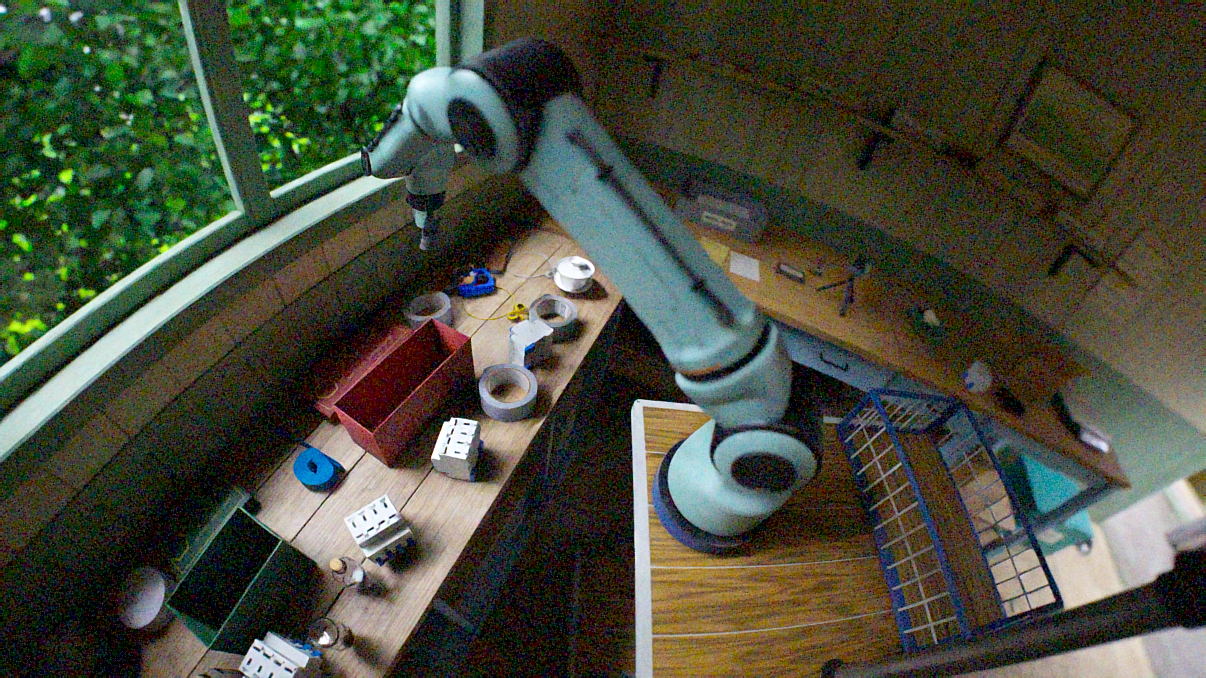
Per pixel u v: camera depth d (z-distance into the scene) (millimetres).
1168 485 1122
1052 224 849
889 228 1369
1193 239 647
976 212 1142
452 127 298
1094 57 598
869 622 418
